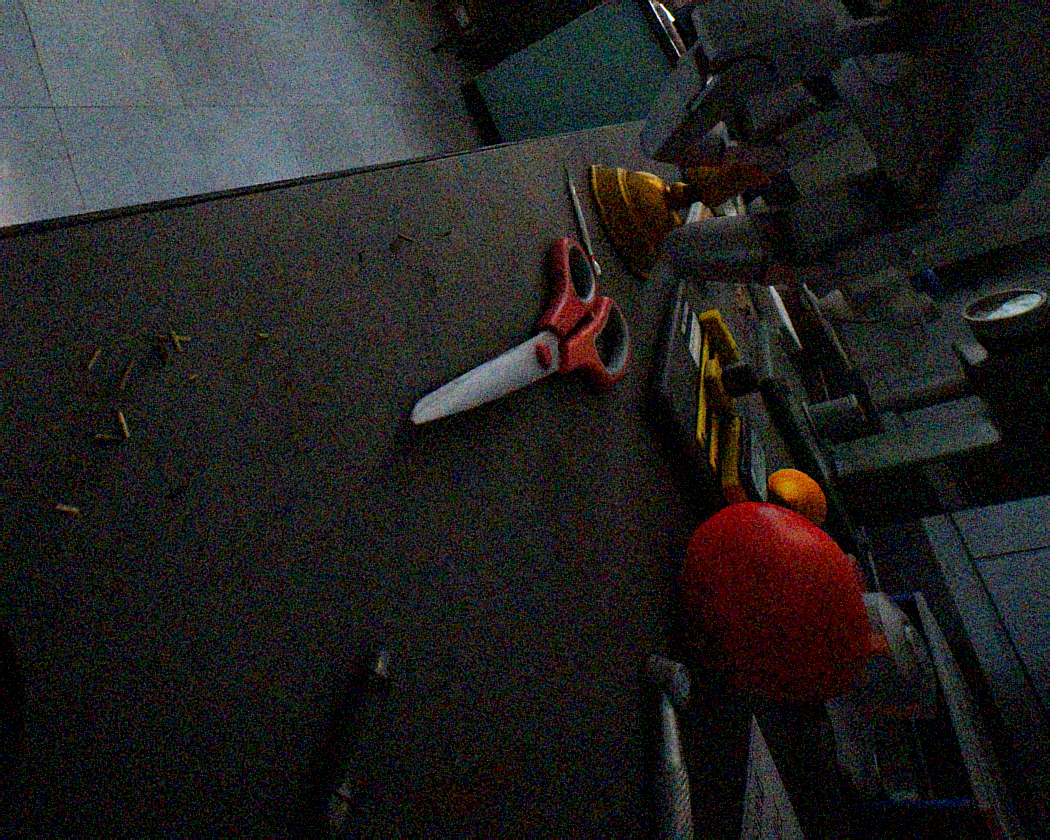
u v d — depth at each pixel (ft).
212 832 0.322
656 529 0.944
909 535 2.423
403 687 0.459
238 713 0.360
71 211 3.467
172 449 0.404
